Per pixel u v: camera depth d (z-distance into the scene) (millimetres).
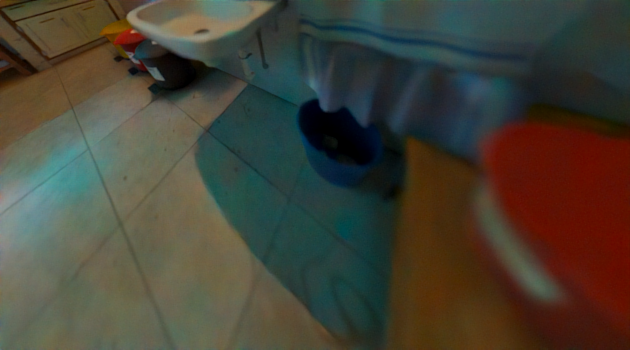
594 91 325
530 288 194
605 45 294
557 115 354
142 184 703
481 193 249
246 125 864
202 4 766
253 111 928
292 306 430
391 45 399
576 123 343
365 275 454
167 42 447
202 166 731
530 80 315
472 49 317
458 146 423
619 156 206
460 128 407
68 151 873
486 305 230
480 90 343
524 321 225
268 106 943
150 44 1086
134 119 989
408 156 384
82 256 553
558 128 237
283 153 732
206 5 752
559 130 235
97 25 1871
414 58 409
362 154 665
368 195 585
